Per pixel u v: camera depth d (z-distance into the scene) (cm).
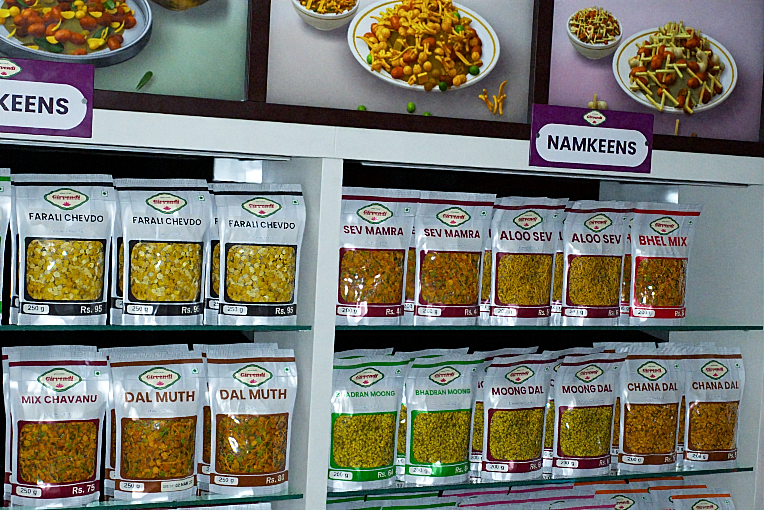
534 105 208.1
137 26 181.7
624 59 217.4
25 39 175.3
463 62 204.3
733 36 226.9
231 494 194.9
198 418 193.8
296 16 191.8
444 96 203.3
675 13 221.2
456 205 208.3
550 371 219.7
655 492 241.6
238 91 188.8
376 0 197.1
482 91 206.2
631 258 225.2
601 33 215.0
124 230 186.6
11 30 174.5
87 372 187.0
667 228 227.5
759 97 230.4
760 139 230.6
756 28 228.9
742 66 228.2
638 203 231.0
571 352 227.3
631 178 221.7
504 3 206.7
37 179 183.8
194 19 185.2
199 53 185.9
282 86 191.7
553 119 209.8
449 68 203.4
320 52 193.8
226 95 188.1
